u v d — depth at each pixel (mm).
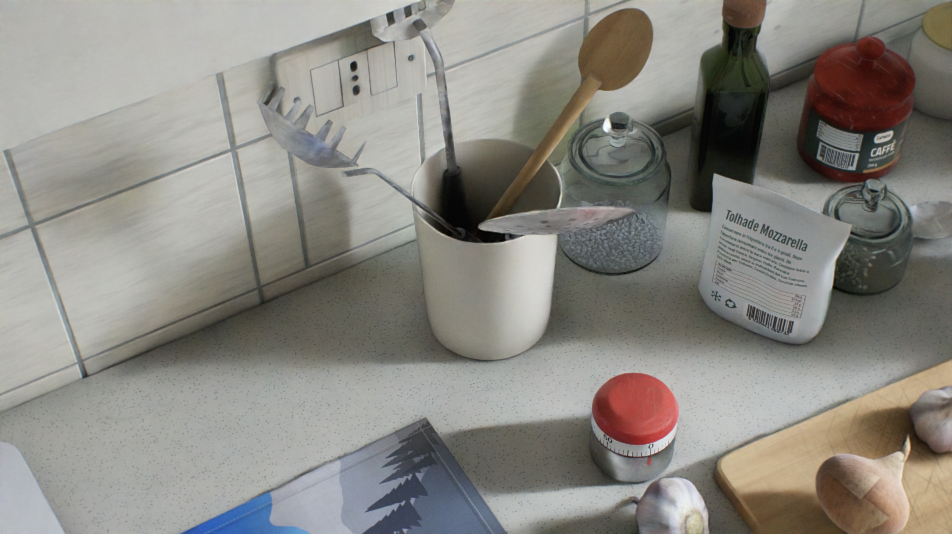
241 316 1188
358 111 1100
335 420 1117
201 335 1176
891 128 1231
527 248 1060
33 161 991
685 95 1303
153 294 1132
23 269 1049
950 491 1044
